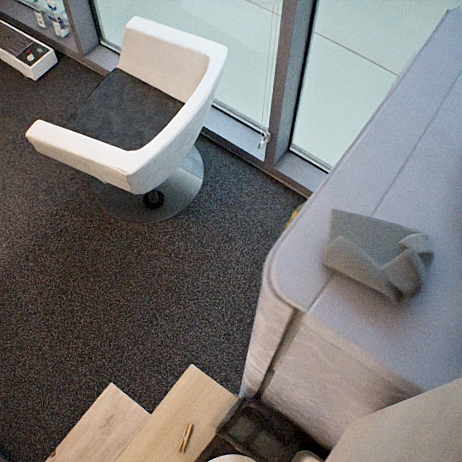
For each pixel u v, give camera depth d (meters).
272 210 2.435
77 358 2.097
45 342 2.127
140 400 2.018
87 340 2.135
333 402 0.697
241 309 2.205
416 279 0.472
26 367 2.072
